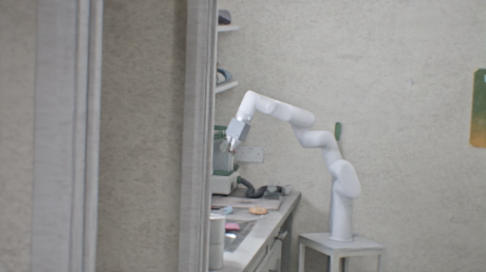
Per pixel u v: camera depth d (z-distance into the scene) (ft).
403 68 21.415
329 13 21.504
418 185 21.605
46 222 6.176
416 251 21.742
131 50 11.638
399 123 21.533
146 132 11.706
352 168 19.717
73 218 6.203
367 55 21.485
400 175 21.633
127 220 11.833
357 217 21.835
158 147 11.704
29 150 6.198
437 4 21.204
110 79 11.701
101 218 11.870
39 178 6.155
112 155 11.783
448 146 21.448
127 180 11.788
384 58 21.446
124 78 11.679
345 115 21.663
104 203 11.849
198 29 11.469
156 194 11.760
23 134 6.194
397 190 21.671
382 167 21.666
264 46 21.745
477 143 21.359
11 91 6.178
